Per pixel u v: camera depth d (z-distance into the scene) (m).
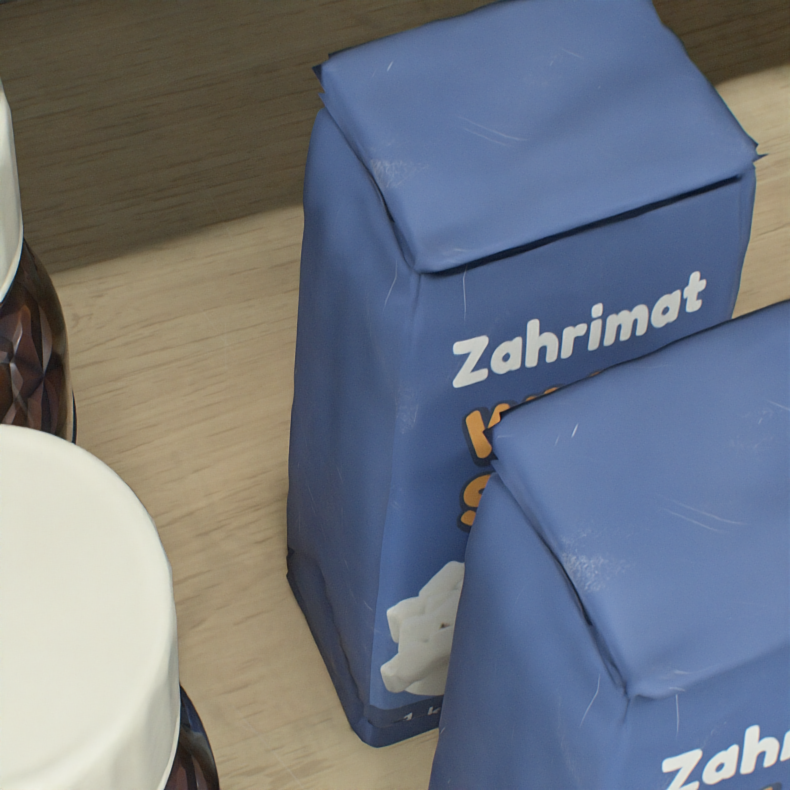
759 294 0.569
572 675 0.331
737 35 0.635
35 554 0.299
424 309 0.378
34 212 0.578
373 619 0.440
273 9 0.635
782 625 0.320
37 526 0.302
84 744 0.280
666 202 0.388
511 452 0.339
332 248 0.400
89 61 0.618
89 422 0.533
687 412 0.343
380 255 0.385
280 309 0.559
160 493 0.520
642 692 0.314
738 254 0.403
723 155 0.384
